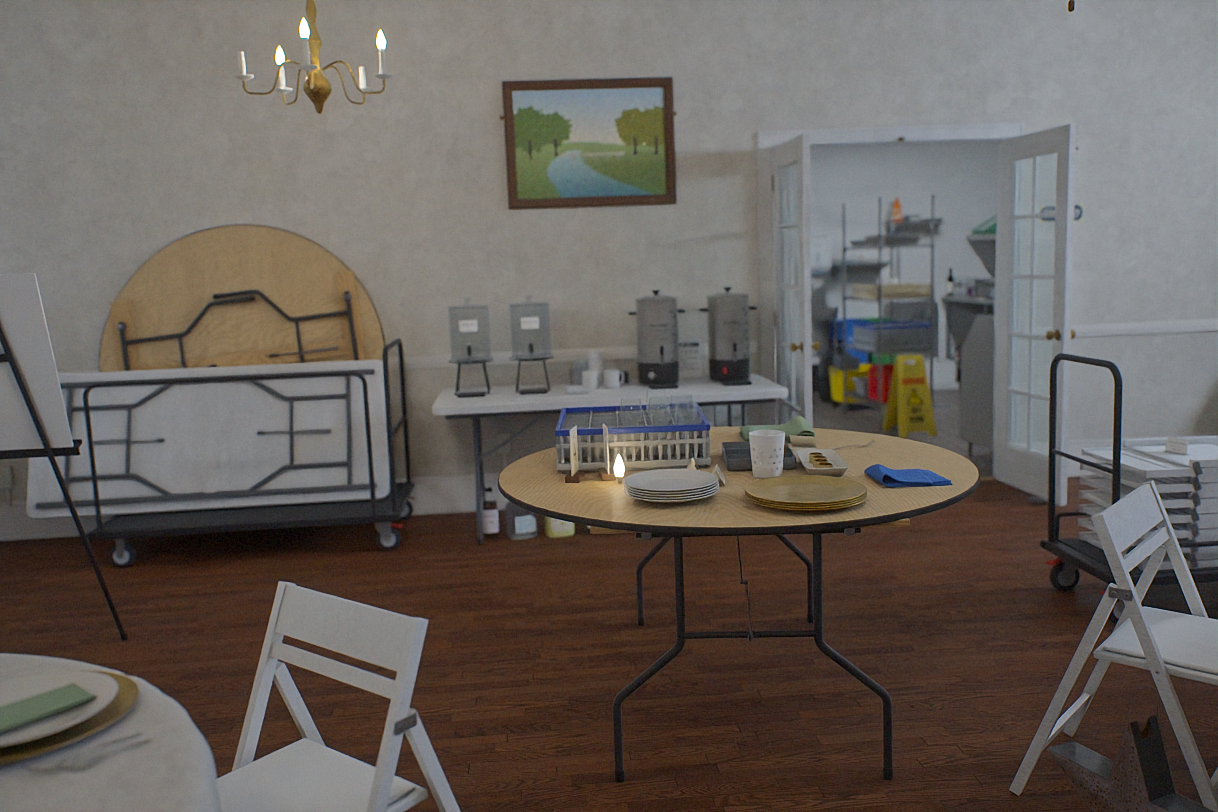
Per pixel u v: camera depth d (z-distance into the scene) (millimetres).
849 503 2670
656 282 5897
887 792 2732
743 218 5894
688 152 5814
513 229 5781
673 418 3559
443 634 4008
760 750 2983
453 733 3165
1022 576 4444
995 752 2926
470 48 5627
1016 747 2951
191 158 5571
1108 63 5970
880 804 2675
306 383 5495
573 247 5826
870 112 5879
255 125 5578
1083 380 6219
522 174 5732
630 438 3376
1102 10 5925
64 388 5396
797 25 5775
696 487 2785
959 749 2950
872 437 3713
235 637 4072
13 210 5524
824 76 5827
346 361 5538
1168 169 6089
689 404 3745
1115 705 3196
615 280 5873
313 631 2084
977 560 4689
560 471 3326
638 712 3259
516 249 5797
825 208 10484
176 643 4035
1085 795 2334
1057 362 4109
